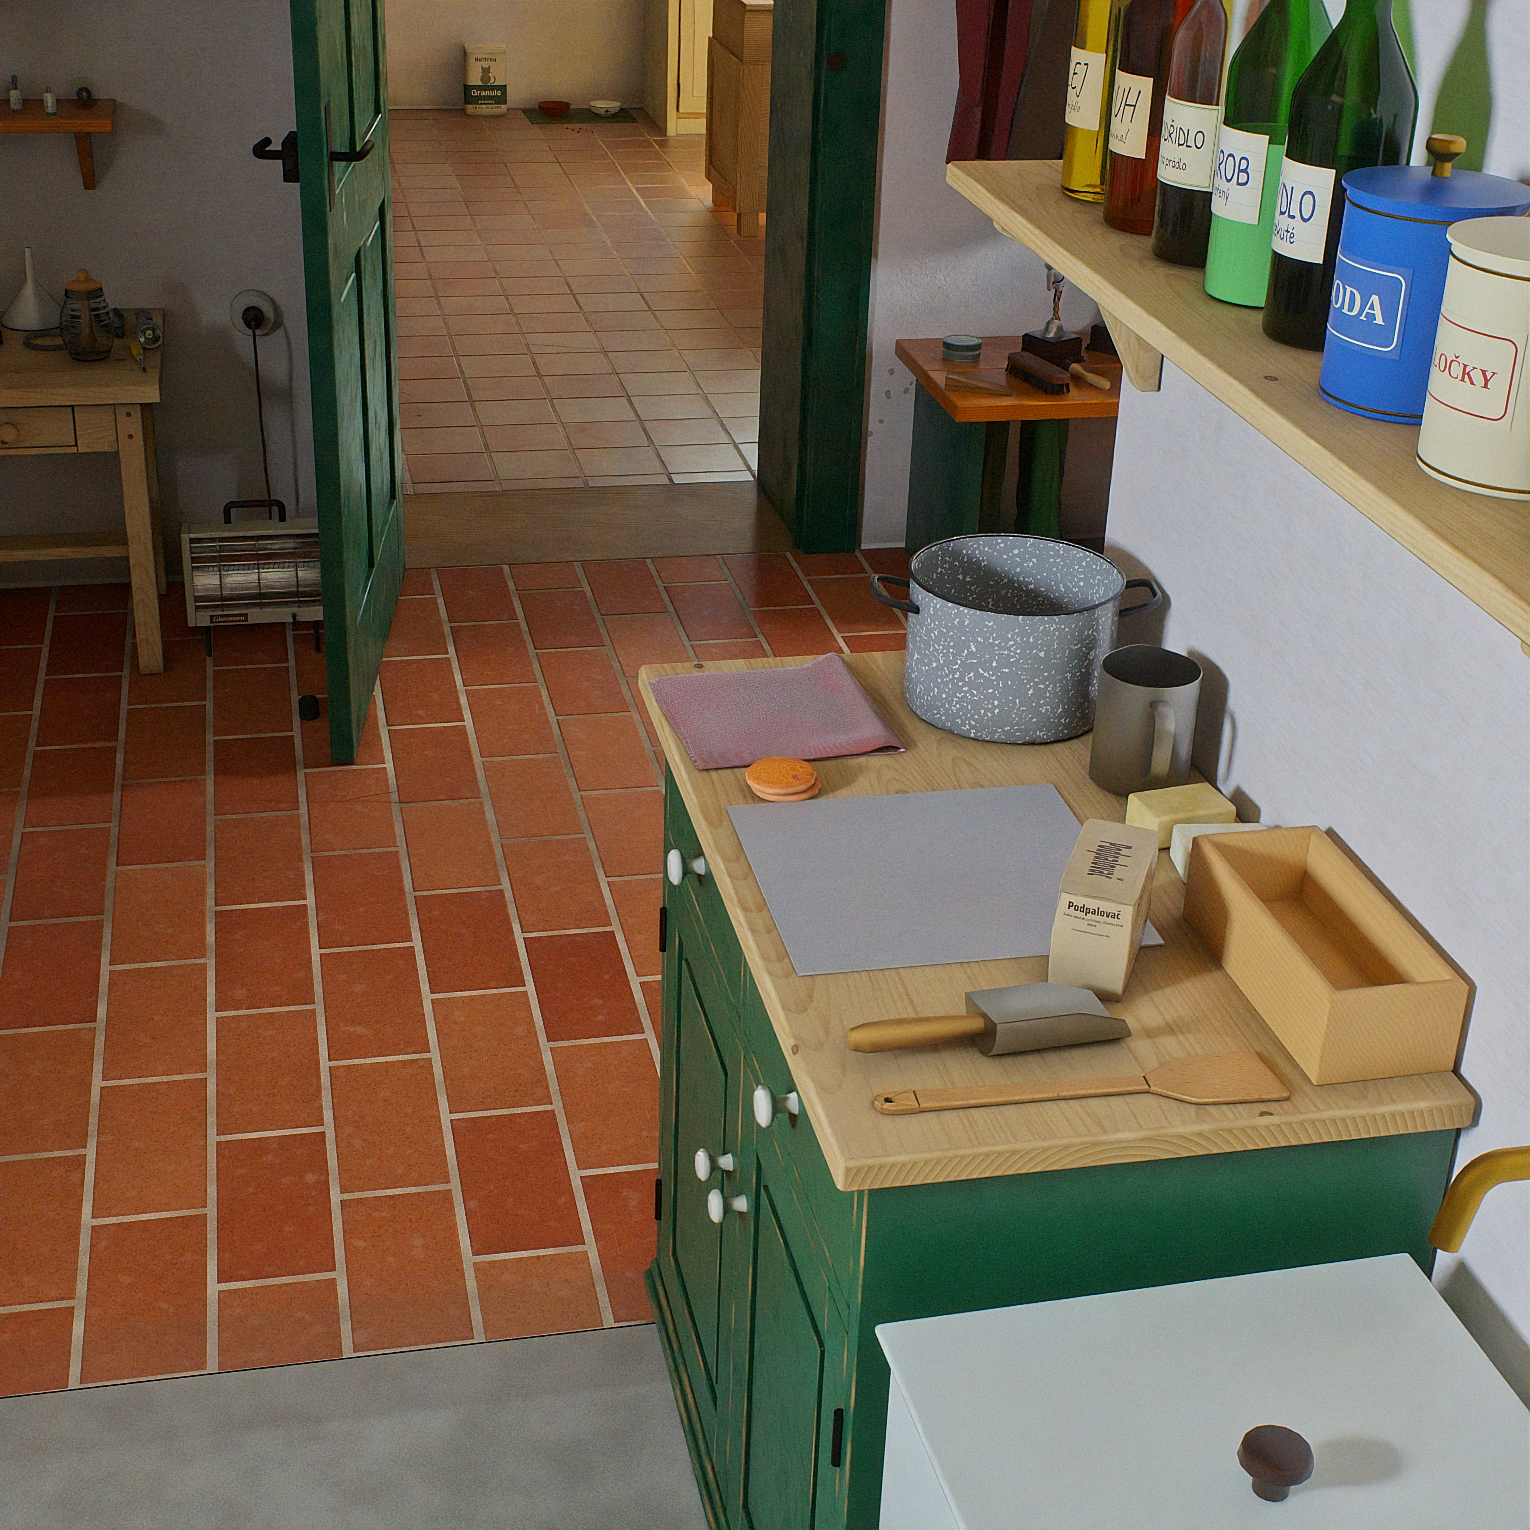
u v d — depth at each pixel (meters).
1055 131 4.496
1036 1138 1.600
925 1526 1.519
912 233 4.682
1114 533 2.322
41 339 4.210
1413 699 1.733
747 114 7.218
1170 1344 1.581
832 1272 1.725
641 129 8.894
